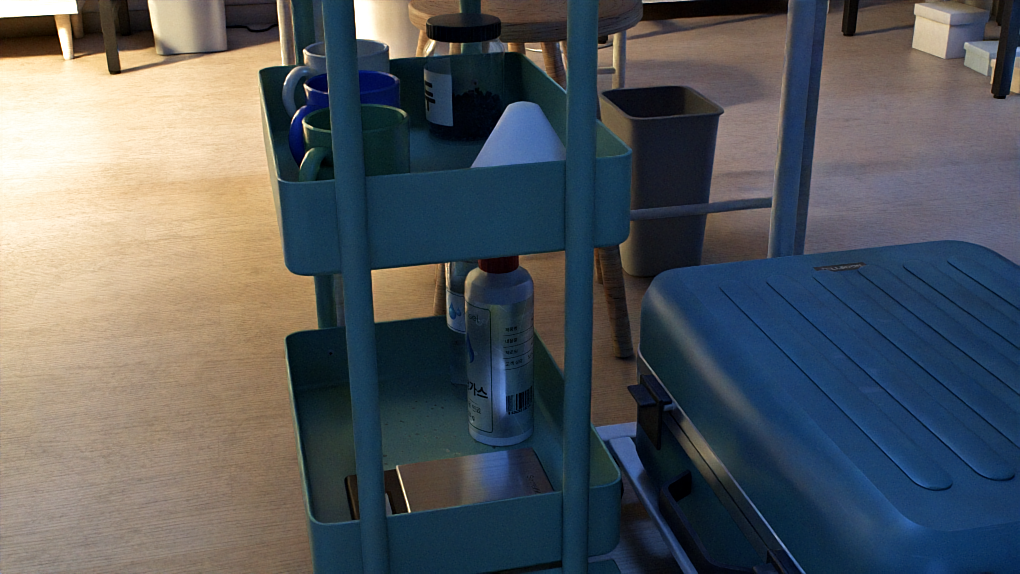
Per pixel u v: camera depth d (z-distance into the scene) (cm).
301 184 84.2
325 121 93.2
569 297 90.8
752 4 388.5
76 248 195.8
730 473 90.2
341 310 140.1
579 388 93.7
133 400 148.3
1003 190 217.4
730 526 91.3
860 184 221.3
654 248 179.9
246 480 131.3
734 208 147.6
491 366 116.2
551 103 111.8
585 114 84.7
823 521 75.9
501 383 116.9
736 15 371.7
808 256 109.6
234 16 365.0
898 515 71.9
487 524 99.5
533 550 101.7
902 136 249.5
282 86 118.2
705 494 95.9
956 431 80.1
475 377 117.8
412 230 87.5
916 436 80.1
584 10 81.7
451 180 86.7
